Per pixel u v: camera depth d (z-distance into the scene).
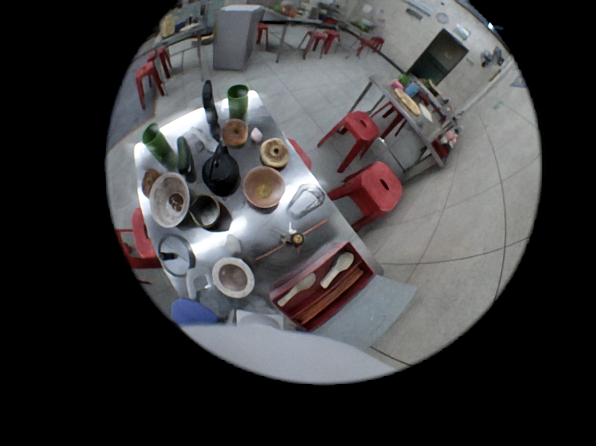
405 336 0.163
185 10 0.998
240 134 0.480
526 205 0.141
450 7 1.591
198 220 0.310
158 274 0.500
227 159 0.387
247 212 0.408
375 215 0.877
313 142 1.556
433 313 0.178
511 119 0.426
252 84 1.628
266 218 0.421
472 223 0.331
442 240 0.401
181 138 0.370
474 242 0.264
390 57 3.984
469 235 0.305
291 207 0.463
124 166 0.631
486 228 0.257
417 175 1.192
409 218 0.765
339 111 1.916
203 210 0.355
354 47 3.571
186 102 1.203
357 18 3.871
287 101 1.686
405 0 2.391
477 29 1.431
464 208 0.431
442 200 0.634
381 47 3.995
